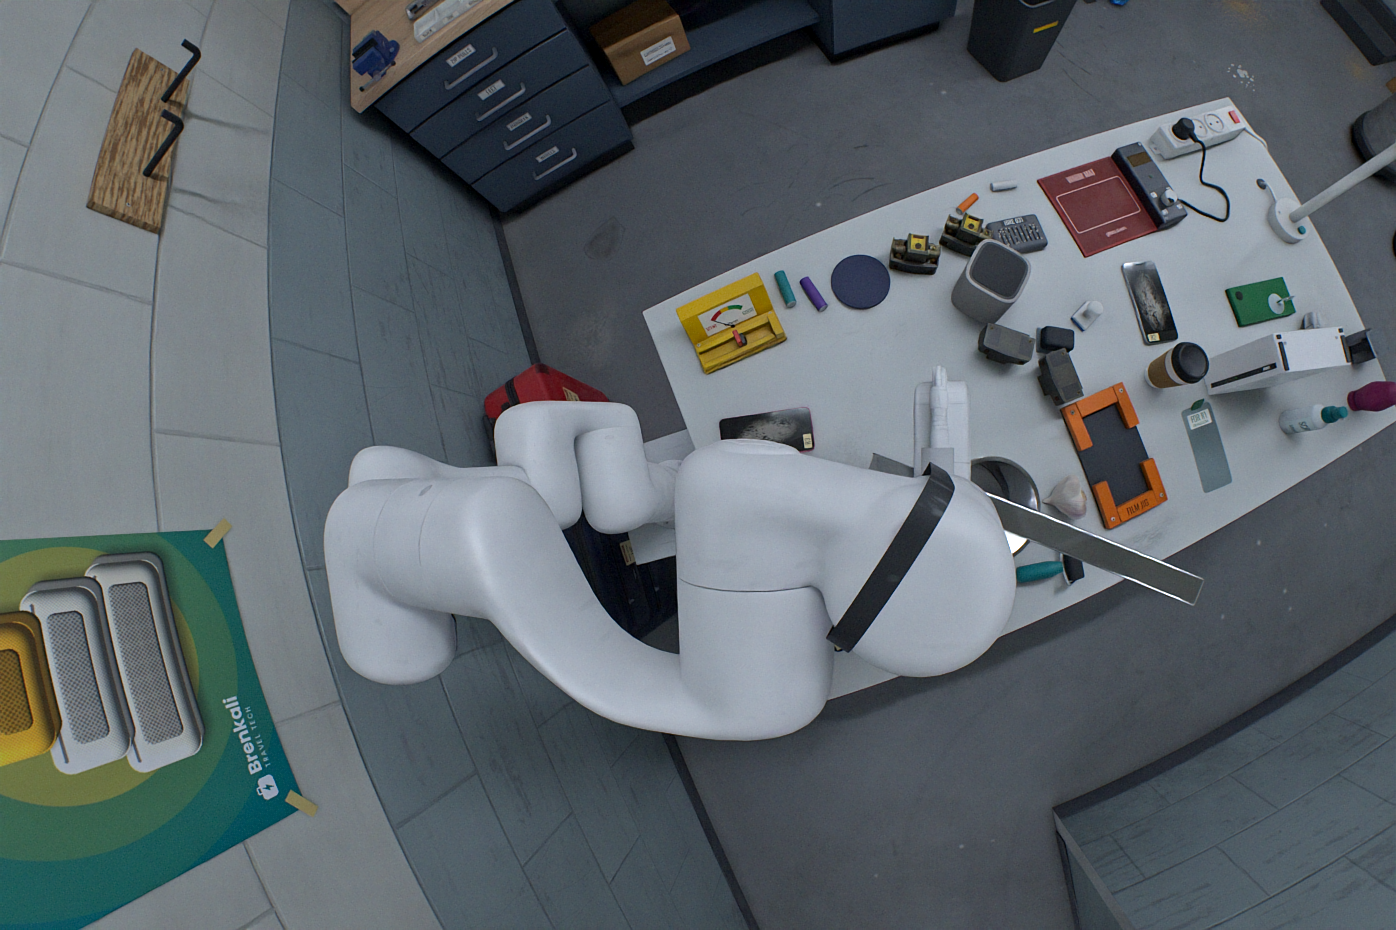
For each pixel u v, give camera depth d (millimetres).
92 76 404
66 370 376
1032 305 700
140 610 404
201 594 490
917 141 1528
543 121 1450
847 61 1603
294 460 718
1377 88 933
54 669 290
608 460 610
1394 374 981
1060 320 687
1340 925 422
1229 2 1138
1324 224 1071
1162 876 816
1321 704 918
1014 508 345
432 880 617
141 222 490
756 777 1571
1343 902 452
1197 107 604
